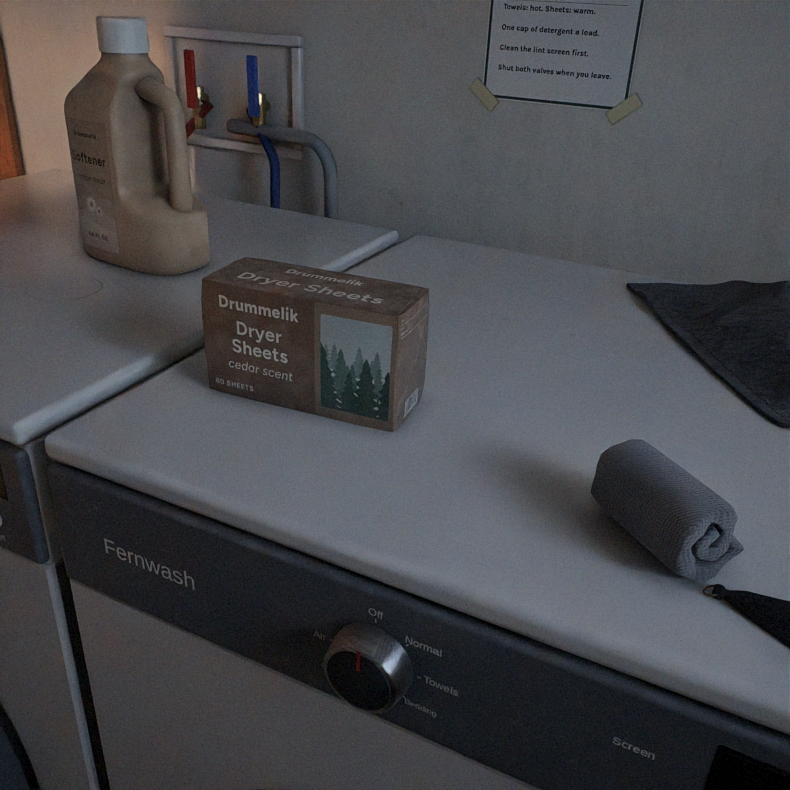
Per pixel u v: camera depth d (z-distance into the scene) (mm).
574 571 483
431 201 1188
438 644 489
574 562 490
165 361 746
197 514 557
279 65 1209
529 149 1091
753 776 420
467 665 484
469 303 884
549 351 776
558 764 483
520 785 512
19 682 784
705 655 425
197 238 924
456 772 536
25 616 724
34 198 1208
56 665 734
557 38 1016
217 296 628
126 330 778
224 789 685
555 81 1038
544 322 843
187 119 1326
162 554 582
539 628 449
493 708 489
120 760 752
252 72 1193
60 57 1402
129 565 607
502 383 708
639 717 440
